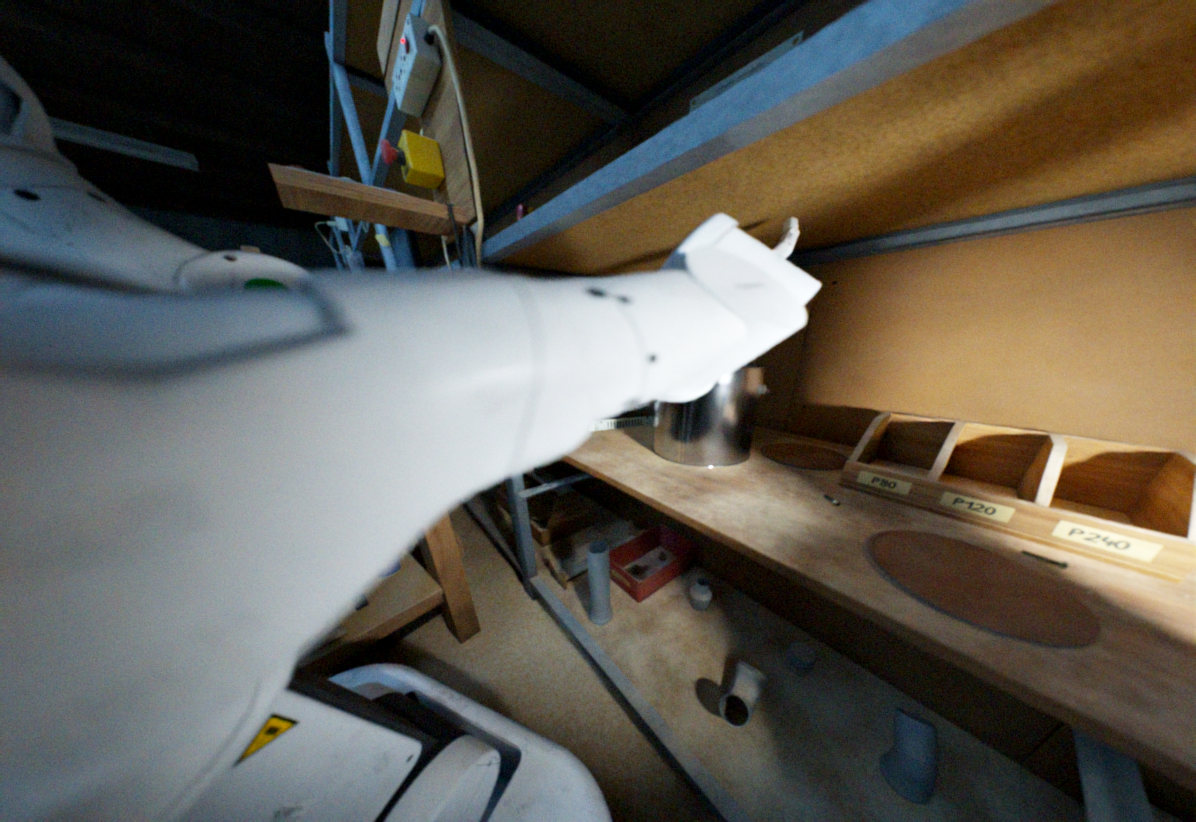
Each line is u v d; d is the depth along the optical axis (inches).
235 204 155.57
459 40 20.79
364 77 42.18
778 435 25.55
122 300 2.39
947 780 20.03
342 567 2.36
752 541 12.26
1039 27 6.04
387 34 28.73
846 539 12.38
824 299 21.76
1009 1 5.30
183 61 73.19
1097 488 14.02
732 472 18.54
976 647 8.06
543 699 27.83
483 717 16.67
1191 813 16.07
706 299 5.44
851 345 21.33
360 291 2.53
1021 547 11.89
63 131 80.39
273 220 172.17
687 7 19.58
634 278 5.04
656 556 40.48
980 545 12.01
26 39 67.81
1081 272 14.26
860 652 26.62
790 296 7.05
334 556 2.27
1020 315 15.83
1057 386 15.58
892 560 10.99
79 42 64.37
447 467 2.97
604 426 27.13
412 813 10.60
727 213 15.06
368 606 27.54
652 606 33.03
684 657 27.76
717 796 19.33
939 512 14.00
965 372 17.76
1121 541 10.64
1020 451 15.40
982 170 11.20
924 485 14.13
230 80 78.39
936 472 14.27
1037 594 9.53
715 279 5.97
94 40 65.39
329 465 2.03
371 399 2.21
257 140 103.15
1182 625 8.67
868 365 20.94
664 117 26.69
